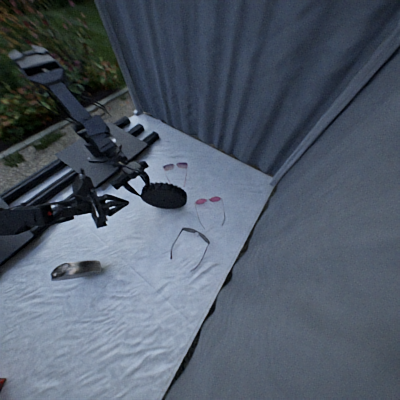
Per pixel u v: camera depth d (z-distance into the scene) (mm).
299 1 359
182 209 712
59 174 803
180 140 949
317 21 367
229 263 598
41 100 2023
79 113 446
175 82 747
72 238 638
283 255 268
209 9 463
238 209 717
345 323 119
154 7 551
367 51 360
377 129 219
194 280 567
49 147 1905
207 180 798
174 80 741
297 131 575
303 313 160
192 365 416
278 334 169
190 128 931
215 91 662
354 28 343
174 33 574
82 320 504
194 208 716
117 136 892
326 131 490
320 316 142
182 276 573
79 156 809
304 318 154
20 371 444
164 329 496
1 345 471
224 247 629
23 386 429
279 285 248
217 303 509
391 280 111
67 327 495
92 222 674
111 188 765
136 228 663
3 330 489
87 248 619
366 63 348
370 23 326
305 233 249
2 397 419
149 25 607
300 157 619
